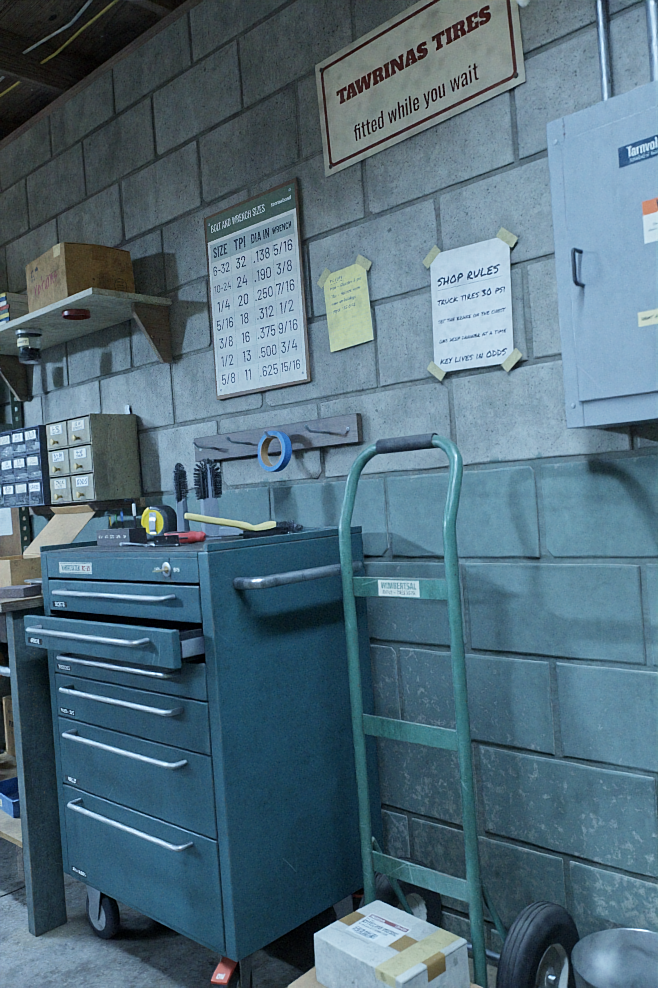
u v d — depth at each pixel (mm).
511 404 1738
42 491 2778
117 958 1990
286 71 2137
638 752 1590
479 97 1747
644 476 1553
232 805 1646
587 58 1586
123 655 1726
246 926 1657
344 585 1689
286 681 1766
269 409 2255
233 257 2298
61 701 2058
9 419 3283
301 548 1817
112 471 2598
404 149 1893
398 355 1936
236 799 1654
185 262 2465
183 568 1688
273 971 1890
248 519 2331
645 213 1400
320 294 2096
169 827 1767
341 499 2083
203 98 2368
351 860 1884
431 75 1827
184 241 2463
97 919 2071
